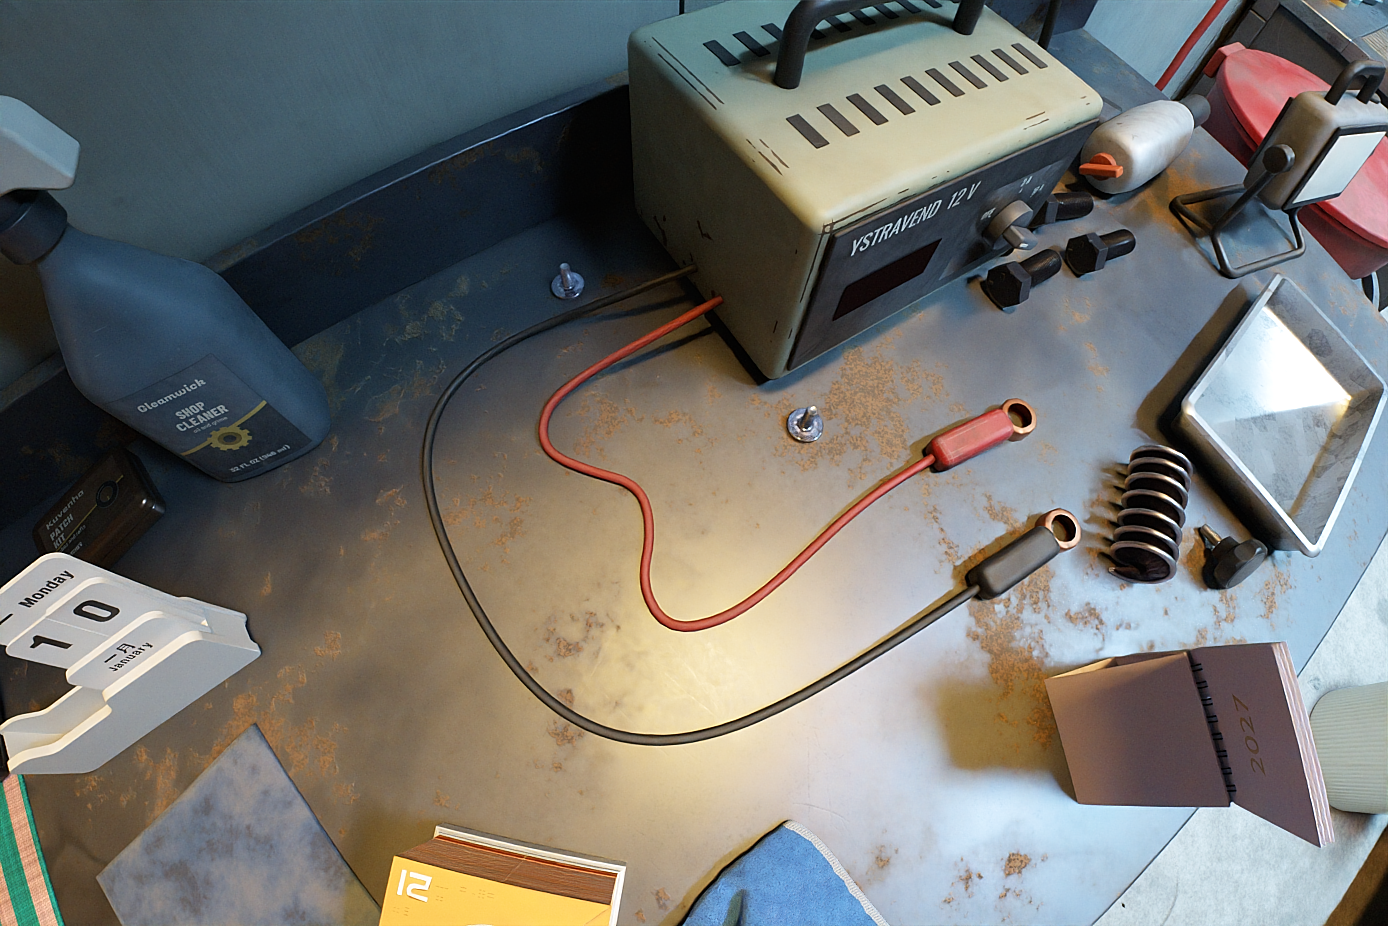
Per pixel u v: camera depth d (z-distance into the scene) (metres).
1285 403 0.420
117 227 0.280
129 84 0.230
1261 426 0.411
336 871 0.288
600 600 0.352
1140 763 0.275
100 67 0.215
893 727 0.330
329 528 0.362
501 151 0.381
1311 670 1.204
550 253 0.446
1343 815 1.068
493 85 0.358
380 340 0.414
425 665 0.334
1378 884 0.998
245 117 0.283
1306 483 0.393
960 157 0.281
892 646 0.339
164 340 0.251
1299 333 0.442
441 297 0.428
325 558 0.355
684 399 0.403
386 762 0.314
